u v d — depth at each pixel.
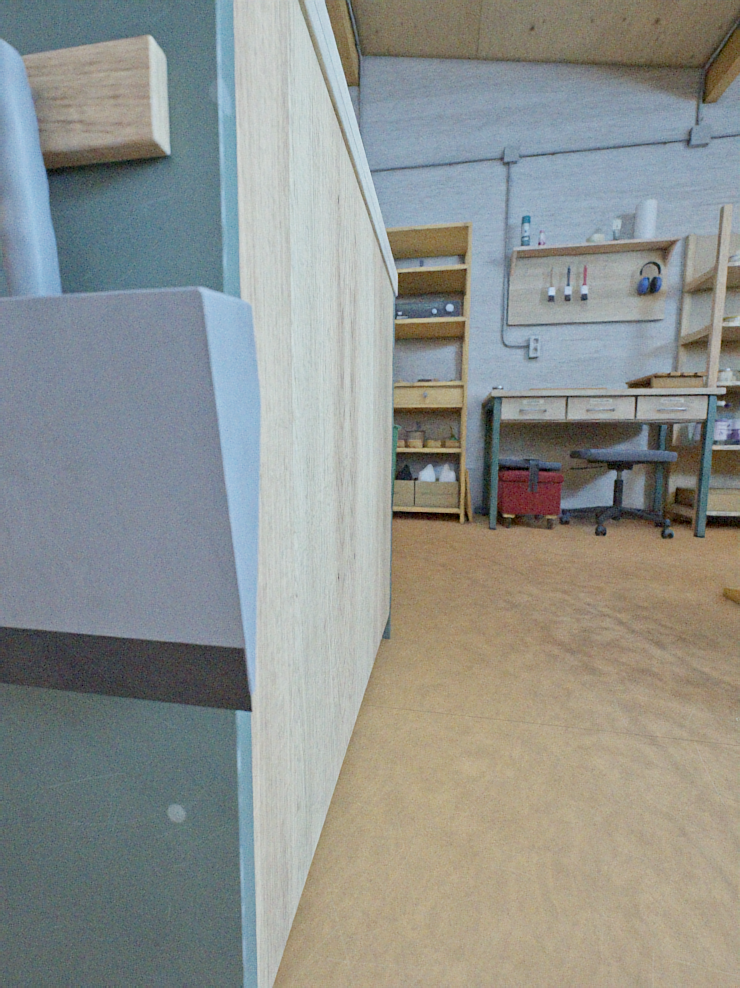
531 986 0.401
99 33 0.237
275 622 0.331
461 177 2.873
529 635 1.136
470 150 2.846
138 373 0.193
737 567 1.781
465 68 2.800
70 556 0.228
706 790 0.630
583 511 2.652
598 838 0.553
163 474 0.205
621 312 2.773
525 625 1.199
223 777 0.274
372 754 0.699
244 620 0.222
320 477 0.444
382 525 0.928
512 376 2.952
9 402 0.208
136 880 0.295
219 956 0.290
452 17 2.535
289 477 0.353
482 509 3.011
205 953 0.291
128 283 0.249
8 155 0.212
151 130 0.223
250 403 0.223
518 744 0.724
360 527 0.673
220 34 0.228
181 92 0.233
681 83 2.614
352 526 0.611
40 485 0.219
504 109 2.788
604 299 2.781
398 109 2.893
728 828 0.568
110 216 0.247
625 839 0.551
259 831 0.310
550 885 0.493
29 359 0.199
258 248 0.285
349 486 0.585
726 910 0.468
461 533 2.417
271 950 0.339
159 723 0.278
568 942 0.437
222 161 0.234
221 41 0.229
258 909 0.312
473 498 3.082
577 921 0.456
